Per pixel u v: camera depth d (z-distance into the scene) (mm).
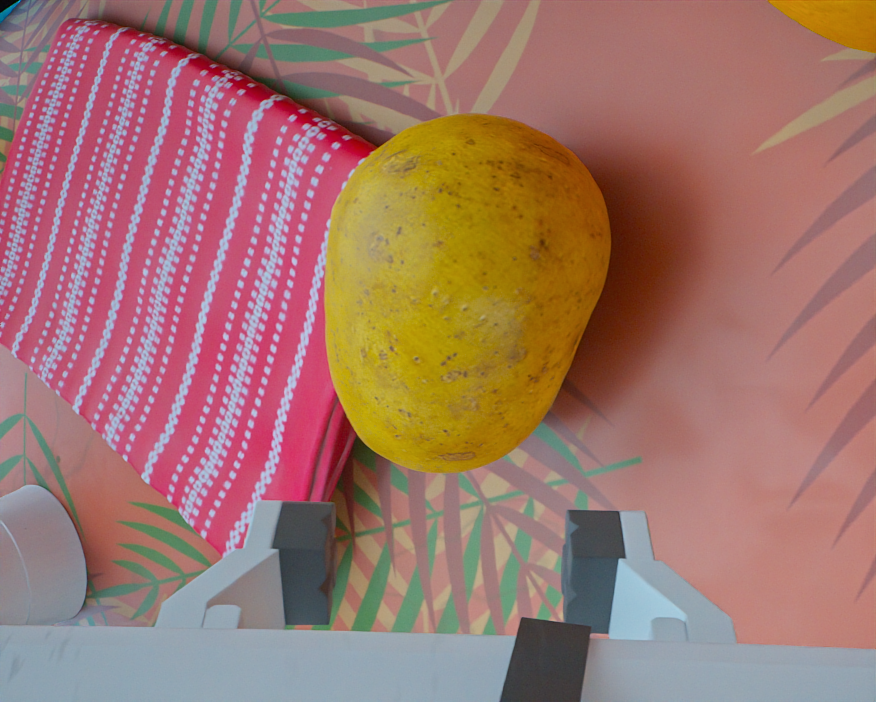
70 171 416
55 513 512
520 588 378
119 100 385
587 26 285
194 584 199
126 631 179
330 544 221
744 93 269
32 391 500
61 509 514
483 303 272
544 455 353
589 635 180
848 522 303
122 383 438
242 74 353
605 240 283
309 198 344
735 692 173
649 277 309
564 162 271
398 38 321
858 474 296
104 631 179
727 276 296
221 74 352
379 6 319
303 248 356
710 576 335
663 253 304
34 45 419
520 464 360
